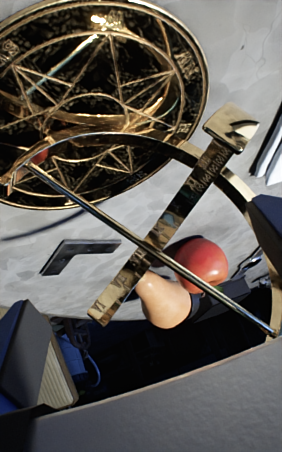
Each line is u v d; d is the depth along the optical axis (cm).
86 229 28.2
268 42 16.9
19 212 22.9
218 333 507.8
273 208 7.6
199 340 534.3
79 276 36.3
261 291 506.7
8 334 8.5
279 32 16.5
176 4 13.5
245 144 9.5
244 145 9.5
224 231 39.8
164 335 528.2
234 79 18.8
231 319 518.2
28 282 33.3
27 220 24.1
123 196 25.8
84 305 45.8
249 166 28.4
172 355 549.3
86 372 289.3
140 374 497.8
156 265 41.7
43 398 95.0
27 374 8.1
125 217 28.7
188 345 540.9
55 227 26.2
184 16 14.2
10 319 9.1
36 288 35.2
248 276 67.4
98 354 574.6
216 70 17.8
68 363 281.0
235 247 46.9
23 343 8.6
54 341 99.8
